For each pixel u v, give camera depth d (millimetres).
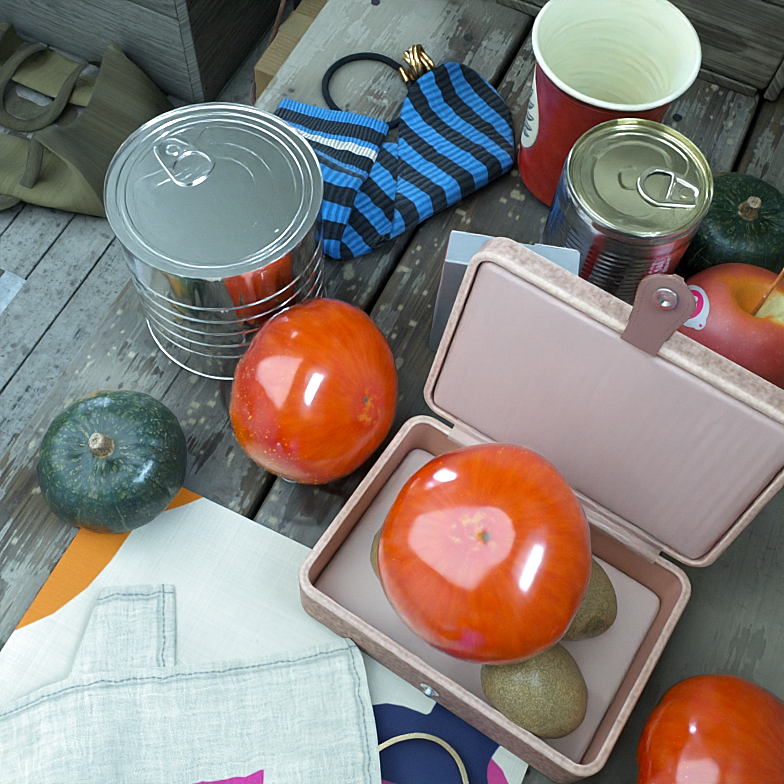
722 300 483
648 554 461
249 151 473
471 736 458
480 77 633
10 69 1716
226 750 448
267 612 478
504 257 406
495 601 380
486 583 380
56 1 1656
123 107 1637
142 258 442
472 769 451
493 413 465
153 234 449
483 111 621
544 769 439
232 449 517
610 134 487
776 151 625
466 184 582
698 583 498
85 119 1651
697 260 547
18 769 434
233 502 505
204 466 512
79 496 455
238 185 463
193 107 481
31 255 1586
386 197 588
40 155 1614
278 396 443
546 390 437
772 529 512
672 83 530
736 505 420
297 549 493
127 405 471
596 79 583
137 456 459
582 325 404
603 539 475
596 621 436
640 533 461
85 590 479
